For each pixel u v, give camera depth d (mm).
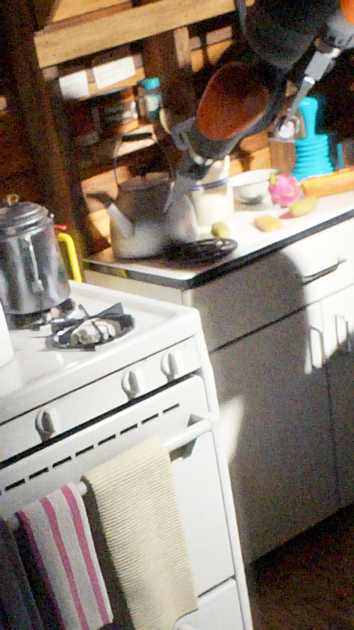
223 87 1815
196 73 2546
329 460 2434
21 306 1926
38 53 2119
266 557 2531
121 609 1886
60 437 1694
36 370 1718
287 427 2315
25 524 1610
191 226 2216
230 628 2074
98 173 2488
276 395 2261
